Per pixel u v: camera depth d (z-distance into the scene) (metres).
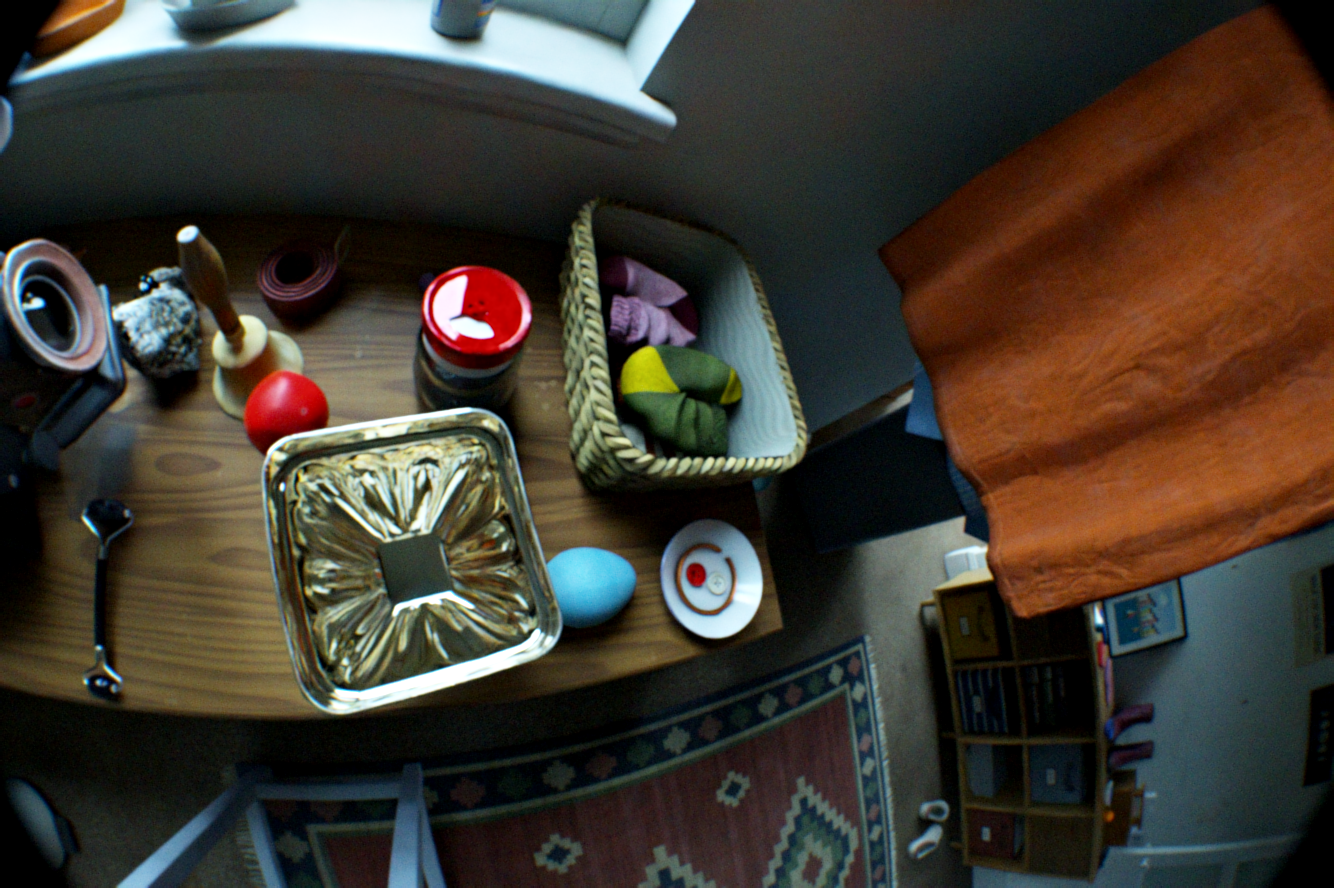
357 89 0.231
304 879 0.456
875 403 2.114
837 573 1.557
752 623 0.406
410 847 0.380
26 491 0.096
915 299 0.385
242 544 0.217
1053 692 1.165
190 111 0.169
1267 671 0.534
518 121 0.322
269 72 0.176
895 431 1.210
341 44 0.179
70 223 0.157
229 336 0.198
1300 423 0.104
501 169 0.369
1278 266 0.102
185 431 0.210
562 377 0.400
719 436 0.393
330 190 0.320
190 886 0.279
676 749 1.023
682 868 0.876
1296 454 0.104
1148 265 0.211
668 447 0.399
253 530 0.224
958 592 1.606
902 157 0.412
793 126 0.371
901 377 1.103
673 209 0.469
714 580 0.391
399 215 0.382
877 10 0.241
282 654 0.208
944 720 1.607
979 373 0.371
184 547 0.189
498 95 0.265
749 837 0.998
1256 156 0.095
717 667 1.182
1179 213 0.175
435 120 0.295
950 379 0.401
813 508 1.513
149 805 0.319
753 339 0.429
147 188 0.199
